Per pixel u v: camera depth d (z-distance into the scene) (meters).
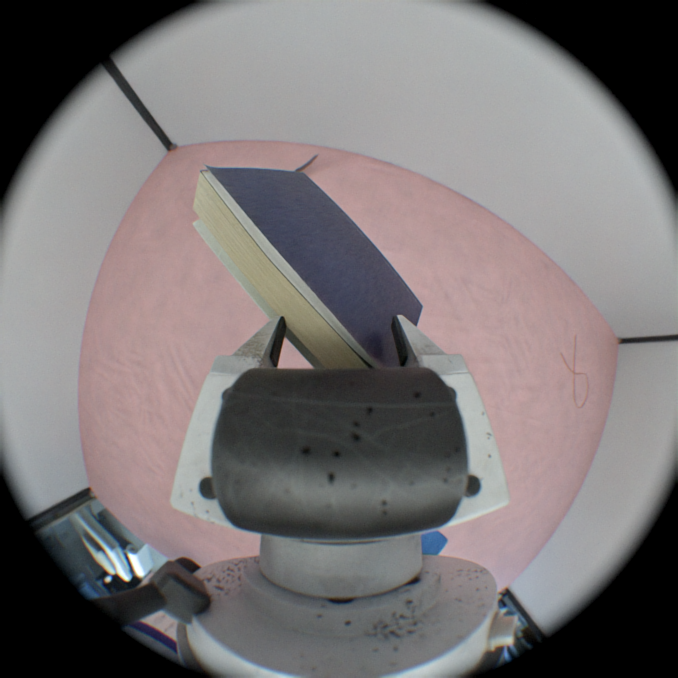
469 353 0.325
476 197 0.332
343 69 0.147
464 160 0.259
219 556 0.278
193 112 0.224
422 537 0.297
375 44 0.091
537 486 0.313
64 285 0.203
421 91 0.157
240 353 0.087
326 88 0.191
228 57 0.103
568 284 0.349
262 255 0.098
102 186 0.202
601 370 0.342
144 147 0.250
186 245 0.320
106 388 0.293
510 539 0.301
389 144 0.294
